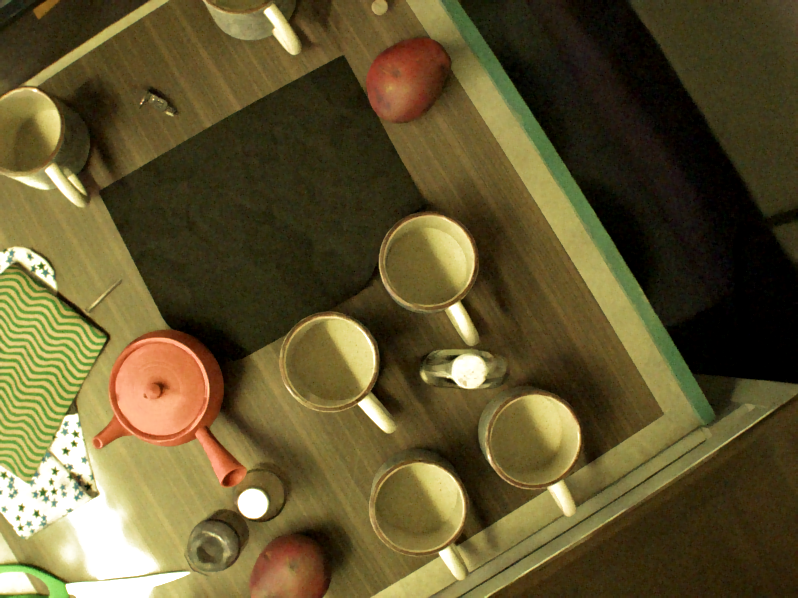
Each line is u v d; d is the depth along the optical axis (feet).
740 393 3.339
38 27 5.230
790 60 3.575
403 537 3.100
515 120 3.281
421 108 3.104
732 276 5.606
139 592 3.227
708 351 6.196
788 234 4.528
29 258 3.253
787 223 4.470
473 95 3.284
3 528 3.234
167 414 3.012
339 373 3.229
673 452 3.269
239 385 3.250
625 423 3.244
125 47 3.290
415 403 3.248
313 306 3.257
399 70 3.060
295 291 3.258
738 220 5.042
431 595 3.229
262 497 2.903
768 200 4.534
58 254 3.266
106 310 3.259
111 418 3.247
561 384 3.249
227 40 3.290
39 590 3.227
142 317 3.258
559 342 3.253
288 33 3.036
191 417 3.036
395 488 3.216
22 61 5.224
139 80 3.286
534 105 6.250
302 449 3.243
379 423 2.989
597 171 6.235
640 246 6.219
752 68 3.919
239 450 3.243
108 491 3.239
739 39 3.874
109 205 3.268
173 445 3.113
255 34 3.200
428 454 3.076
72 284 3.262
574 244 3.267
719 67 4.212
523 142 3.278
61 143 2.978
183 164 3.273
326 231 3.265
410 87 3.053
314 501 3.237
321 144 3.275
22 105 3.121
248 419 3.246
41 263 3.248
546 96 6.252
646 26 4.703
